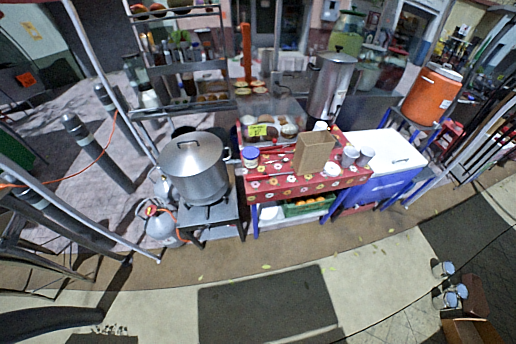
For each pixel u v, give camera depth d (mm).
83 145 1006
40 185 403
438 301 822
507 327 705
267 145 865
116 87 844
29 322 453
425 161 904
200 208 919
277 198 751
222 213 902
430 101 892
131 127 1018
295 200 1234
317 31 4790
